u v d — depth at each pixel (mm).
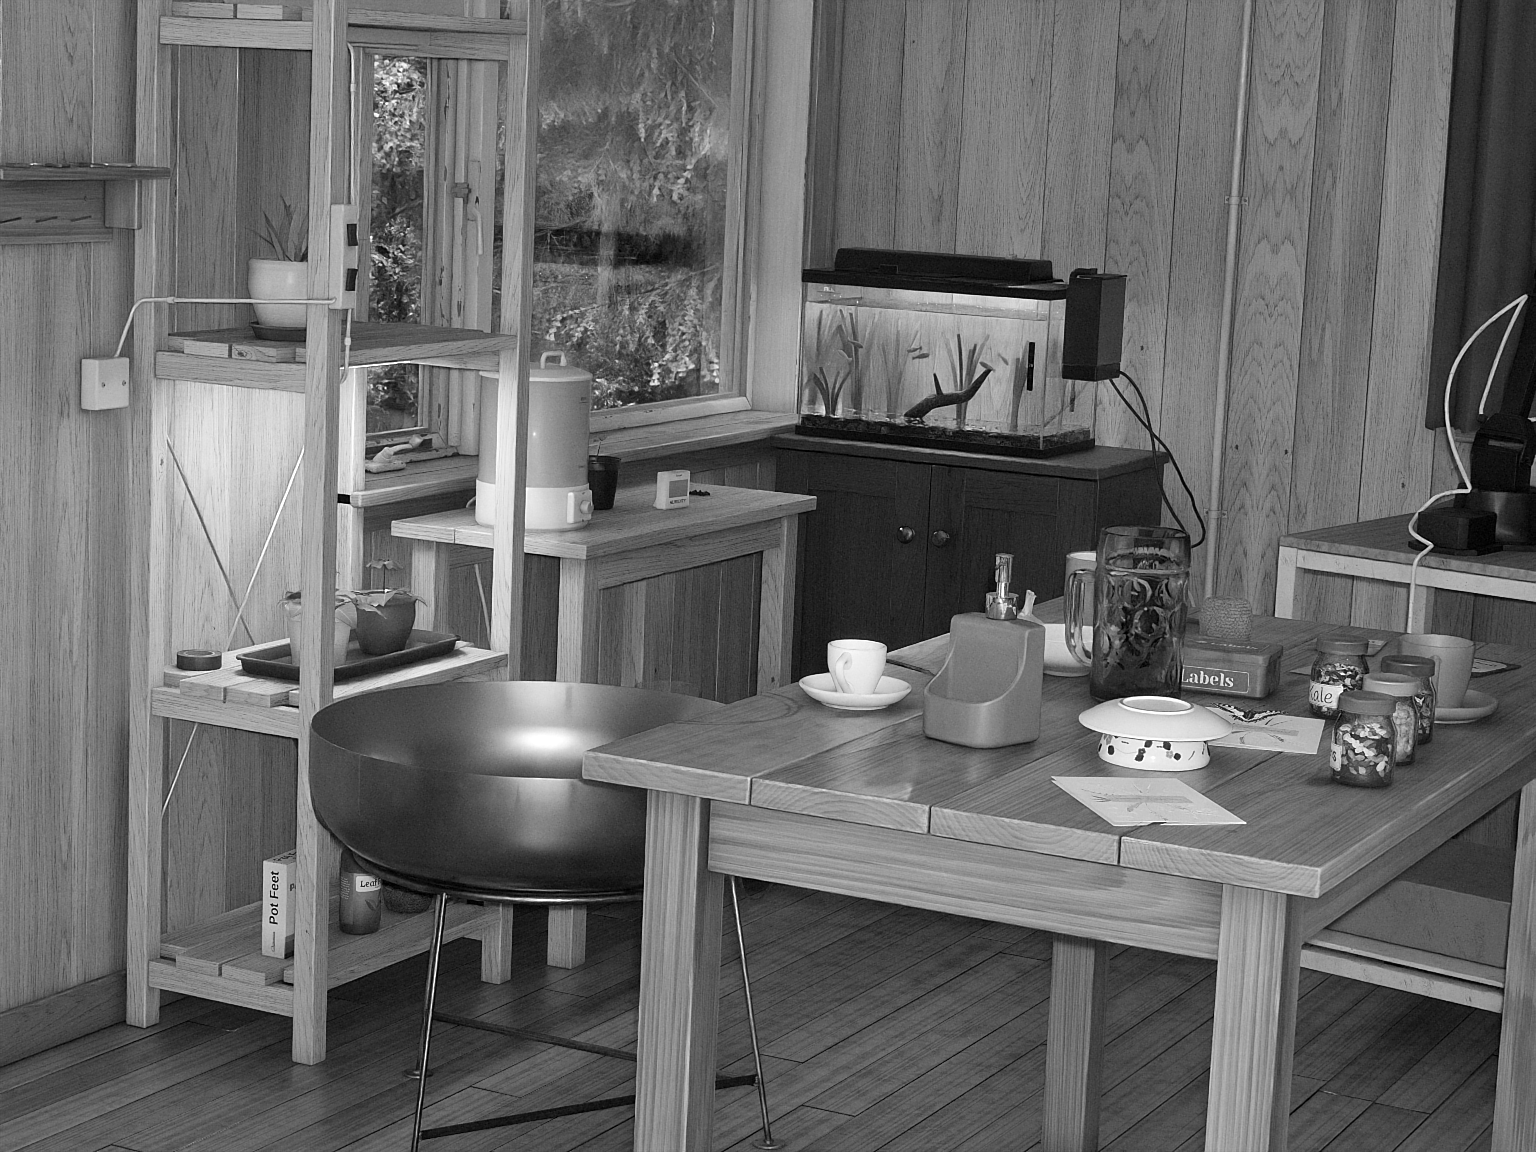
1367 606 5831
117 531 4366
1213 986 4909
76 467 4273
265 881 4405
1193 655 3396
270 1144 3998
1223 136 5852
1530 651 3770
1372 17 5692
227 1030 4468
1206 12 5839
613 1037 4510
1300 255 5810
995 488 5737
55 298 4196
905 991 4805
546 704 4266
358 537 4790
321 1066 4320
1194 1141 4166
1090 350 5739
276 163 4597
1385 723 3059
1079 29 5961
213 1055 4350
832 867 2942
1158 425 5983
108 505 4343
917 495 5813
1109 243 5985
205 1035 4439
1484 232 5547
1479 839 5151
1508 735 3246
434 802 3699
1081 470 5639
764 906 5269
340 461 4764
